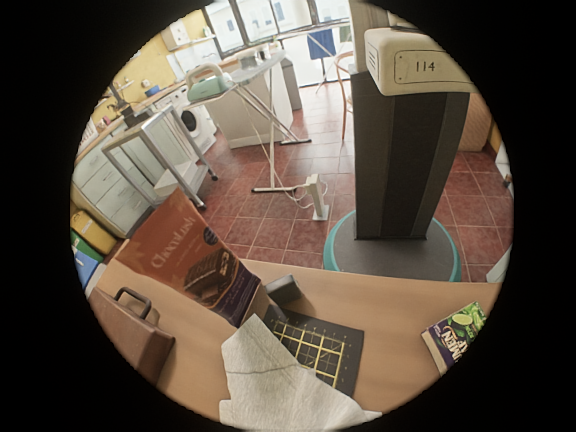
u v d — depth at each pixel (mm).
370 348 208
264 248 1295
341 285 267
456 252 711
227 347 236
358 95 441
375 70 268
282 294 242
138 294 306
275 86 2038
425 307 219
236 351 231
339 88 3113
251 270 320
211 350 248
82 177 1291
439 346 168
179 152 2244
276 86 2065
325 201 1444
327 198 1459
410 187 612
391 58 222
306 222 1354
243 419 171
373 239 844
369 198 682
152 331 234
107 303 282
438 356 167
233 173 2064
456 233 1013
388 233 810
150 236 147
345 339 220
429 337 180
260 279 301
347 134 2015
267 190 1682
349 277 272
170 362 245
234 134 2344
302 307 261
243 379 205
